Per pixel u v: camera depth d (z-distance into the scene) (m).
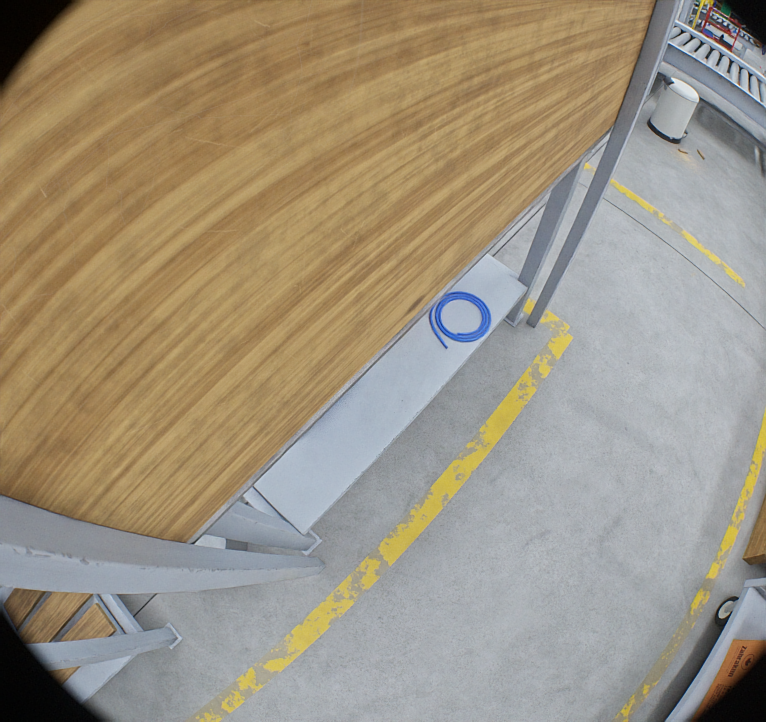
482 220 0.493
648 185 2.008
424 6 0.187
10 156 0.083
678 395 1.406
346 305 0.360
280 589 1.092
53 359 0.148
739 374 1.451
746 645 0.717
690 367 1.464
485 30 0.242
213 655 0.963
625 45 0.500
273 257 0.245
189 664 0.934
